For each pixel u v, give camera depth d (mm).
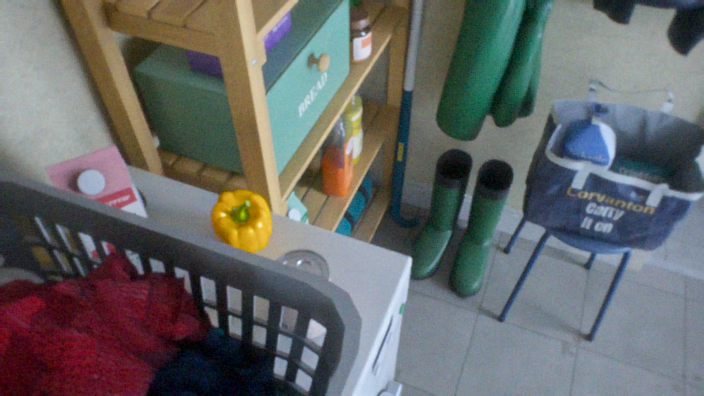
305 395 645
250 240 770
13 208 640
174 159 1034
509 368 1587
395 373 1580
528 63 1252
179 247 567
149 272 583
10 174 619
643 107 1399
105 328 416
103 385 393
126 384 407
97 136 936
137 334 436
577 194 1230
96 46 806
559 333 1660
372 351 721
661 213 1198
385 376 992
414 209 1991
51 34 788
